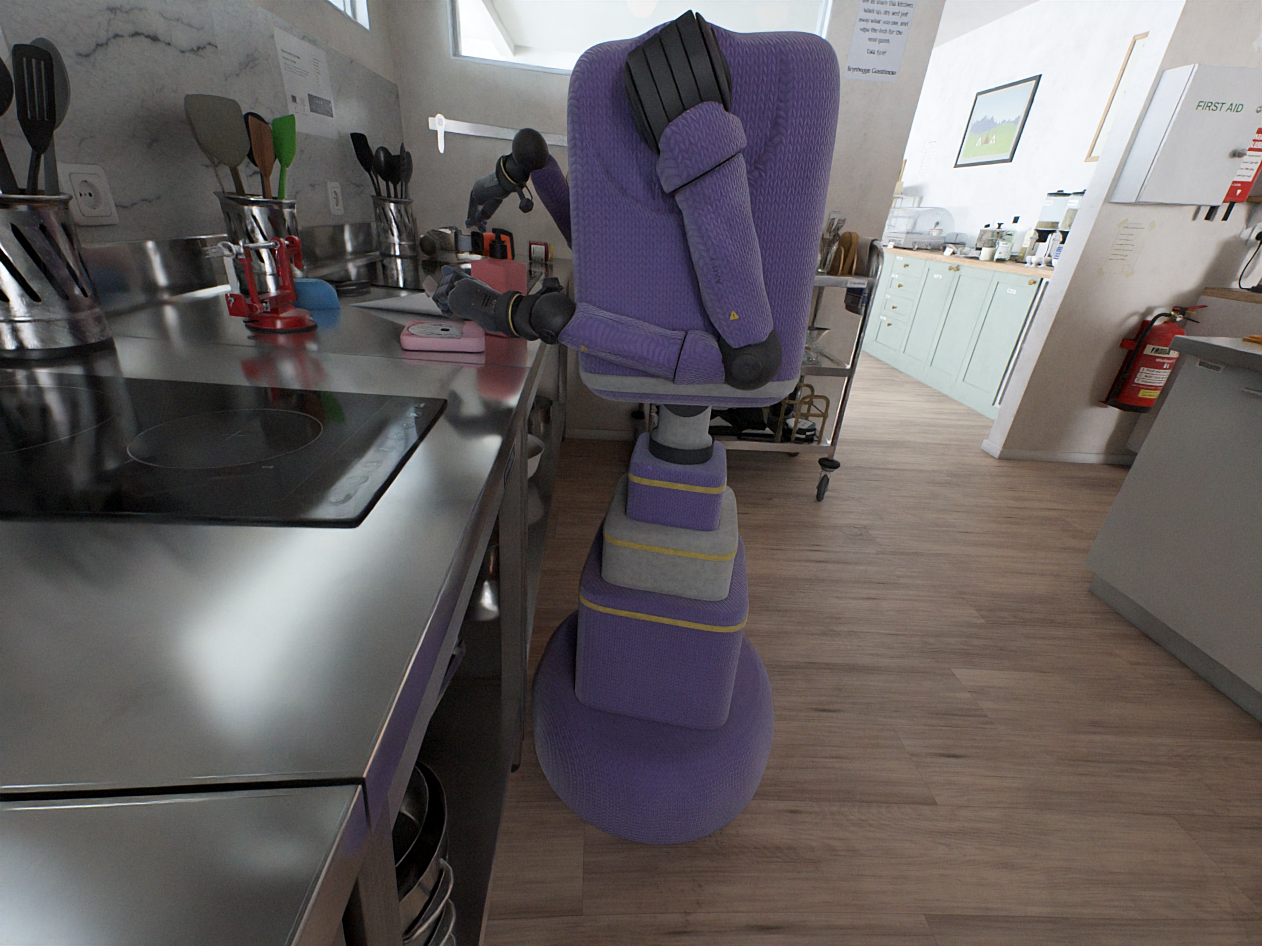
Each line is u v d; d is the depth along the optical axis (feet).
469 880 2.759
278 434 1.907
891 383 14.495
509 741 3.417
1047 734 4.742
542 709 3.900
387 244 6.387
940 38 17.036
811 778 4.143
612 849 3.586
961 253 13.475
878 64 7.685
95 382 2.182
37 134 2.213
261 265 3.784
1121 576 6.100
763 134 2.255
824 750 4.363
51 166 2.405
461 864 2.816
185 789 0.855
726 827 3.769
